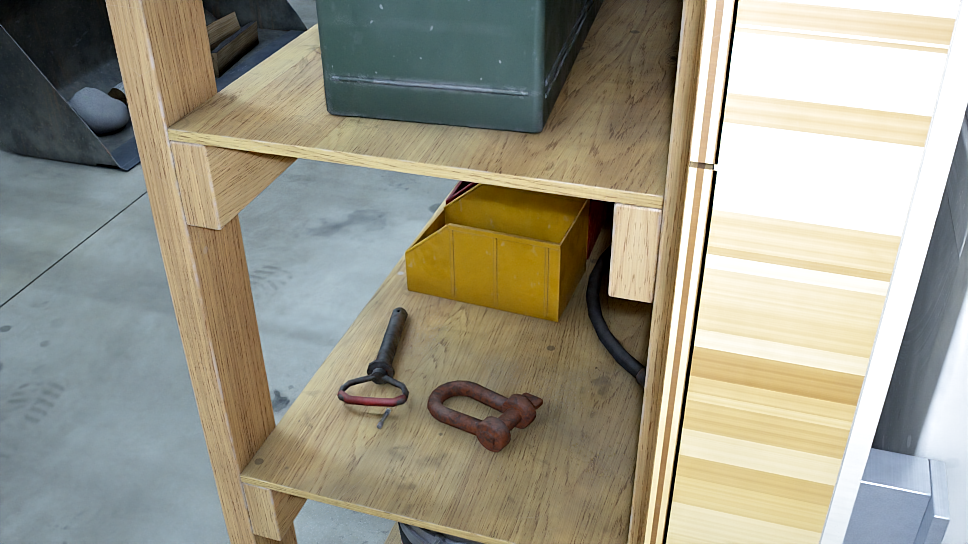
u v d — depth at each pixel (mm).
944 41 335
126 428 2057
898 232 378
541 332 1296
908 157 361
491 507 1031
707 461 473
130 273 2583
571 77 927
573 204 1368
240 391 1050
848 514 463
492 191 1408
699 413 459
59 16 3469
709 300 424
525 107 804
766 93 366
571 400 1177
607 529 1002
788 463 458
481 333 1297
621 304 1349
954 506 488
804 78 358
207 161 848
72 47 3550
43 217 2855
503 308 1338
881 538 478
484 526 1008
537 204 1391
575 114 852
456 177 772
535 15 759
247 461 1091
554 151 789
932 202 367
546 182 748
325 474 1076
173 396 2146
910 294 391
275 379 2193
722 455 468
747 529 489
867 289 396
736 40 359
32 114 3102
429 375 1223
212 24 4022
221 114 866
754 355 431
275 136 823
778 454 457
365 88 833
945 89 343
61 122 3079
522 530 1003
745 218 397
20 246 2714
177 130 840
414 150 795
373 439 1124
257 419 1098
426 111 830
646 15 1086
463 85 808
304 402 1181
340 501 1043
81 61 3602
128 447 2006
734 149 382
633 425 1137
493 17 769
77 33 3567
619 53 982
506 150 792
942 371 454
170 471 1945
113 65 3741
